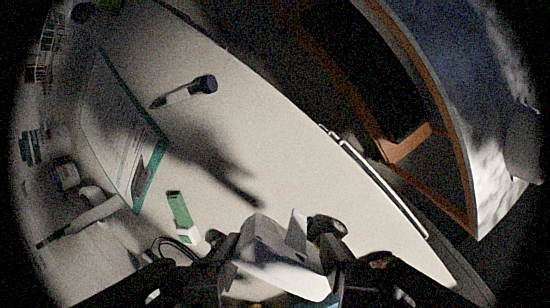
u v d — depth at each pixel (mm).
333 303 186
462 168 221
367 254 204
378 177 257
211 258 76
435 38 161
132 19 180
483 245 671
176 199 219
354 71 647
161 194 244
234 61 175
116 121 227
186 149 213
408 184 1011
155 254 304
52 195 240
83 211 301
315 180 191
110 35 194
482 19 115
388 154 795
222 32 991
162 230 270
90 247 267
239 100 185
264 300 270
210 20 978
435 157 925
